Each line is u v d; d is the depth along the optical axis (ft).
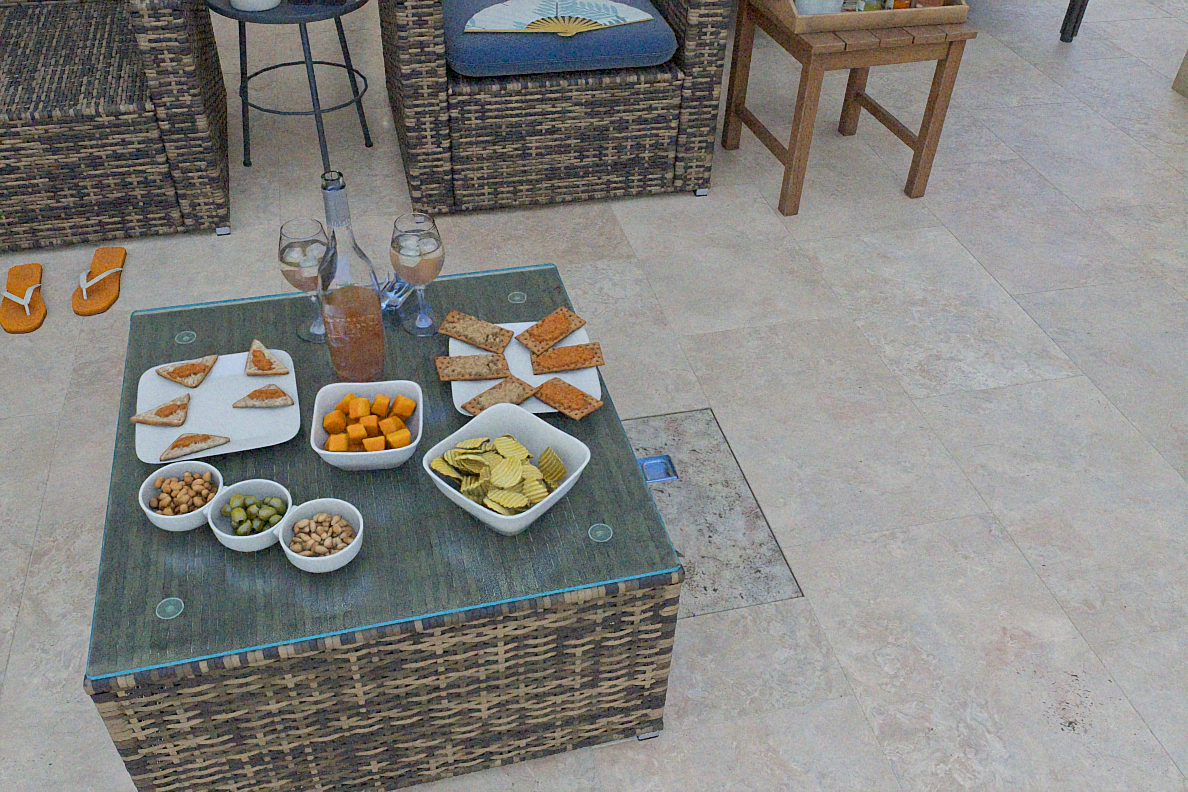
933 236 8.407
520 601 3.917
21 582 5.371
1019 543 5.865
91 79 7.456
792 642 5.280
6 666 4.986
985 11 12.483
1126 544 5.892
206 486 4.098
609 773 4.686
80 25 8.202
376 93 10.039
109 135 7.250
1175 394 6.961
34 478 5.941
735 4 12.320
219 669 3.685
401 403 4.436
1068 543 5.880
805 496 6.082
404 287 5.277
